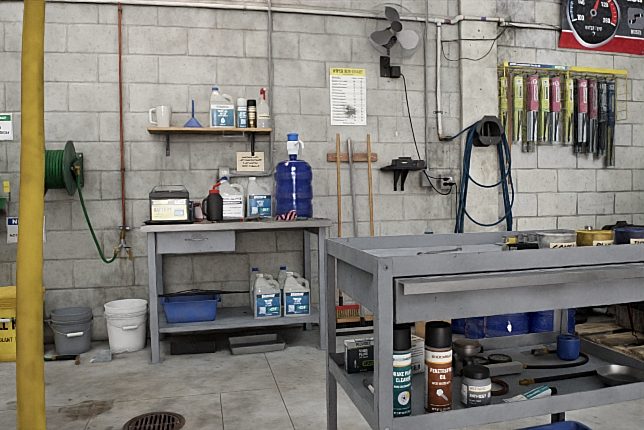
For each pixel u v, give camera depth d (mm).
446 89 4046
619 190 4469
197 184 3638
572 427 1600
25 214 175
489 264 1128
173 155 3593
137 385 2691
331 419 1563
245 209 3698
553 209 4315
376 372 1090
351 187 3803
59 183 3140
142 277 3578
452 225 4104
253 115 3608
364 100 3890
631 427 2082
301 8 3756
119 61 3457
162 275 3528
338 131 3858
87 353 3245
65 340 3185
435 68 4018
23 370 157
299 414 2321
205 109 3631
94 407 2400
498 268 1134
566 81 4167
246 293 3749
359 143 3901
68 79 3414
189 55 3592
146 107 3537
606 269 1162
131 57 3501
